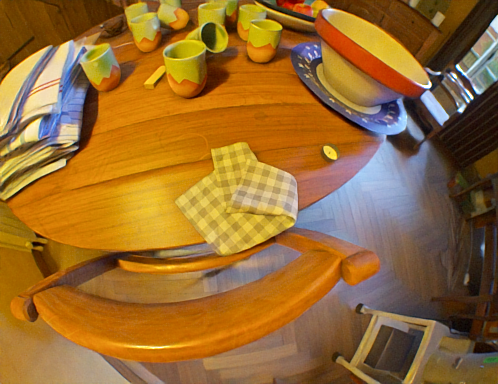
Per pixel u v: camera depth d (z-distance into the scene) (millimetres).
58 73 208
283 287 158
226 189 310
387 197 1273
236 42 474
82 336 91
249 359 812
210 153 331
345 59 294
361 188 1258
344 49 276
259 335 119
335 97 420
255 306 140
